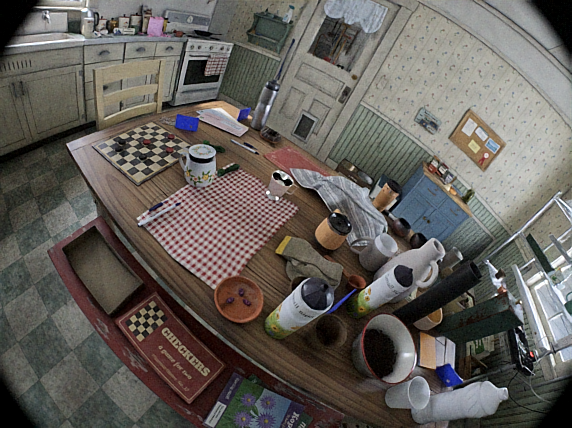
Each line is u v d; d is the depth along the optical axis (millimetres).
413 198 1964
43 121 1090
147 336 542
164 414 673
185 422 686
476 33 1161
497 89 1322
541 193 1437
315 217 791
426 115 1851
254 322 466
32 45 676
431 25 1357
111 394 621
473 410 265
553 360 743
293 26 1993
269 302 514
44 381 487
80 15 1037
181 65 2032
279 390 611
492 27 1056
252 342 432
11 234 756
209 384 548
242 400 541
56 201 1057
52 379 514
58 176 1169
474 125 1620
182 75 2118
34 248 810
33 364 500
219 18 2274
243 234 618
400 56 1687
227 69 2653
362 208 752
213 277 499
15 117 853
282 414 545
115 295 597
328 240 649
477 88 1437
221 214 633
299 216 762
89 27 961
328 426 556
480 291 1967
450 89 1597
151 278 701
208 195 663
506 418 759
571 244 1006
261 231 651
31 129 1020
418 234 938
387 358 479
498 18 981
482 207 1921
